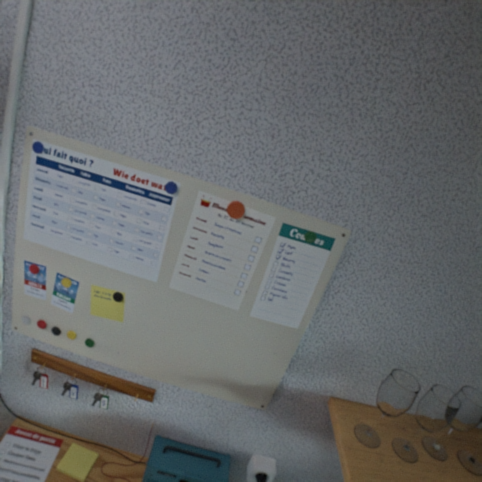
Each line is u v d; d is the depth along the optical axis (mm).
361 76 555
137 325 728
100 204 638
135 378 793
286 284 681
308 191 627
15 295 717
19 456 771
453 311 703
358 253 664
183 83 570
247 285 685
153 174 616
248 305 701
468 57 534
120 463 851
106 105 585
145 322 725
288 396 794
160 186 623
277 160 610
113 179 621
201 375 769
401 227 643
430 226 640
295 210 640
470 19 514
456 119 571
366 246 659
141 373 775
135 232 655
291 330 718
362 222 643
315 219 635
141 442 874
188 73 564
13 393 836
